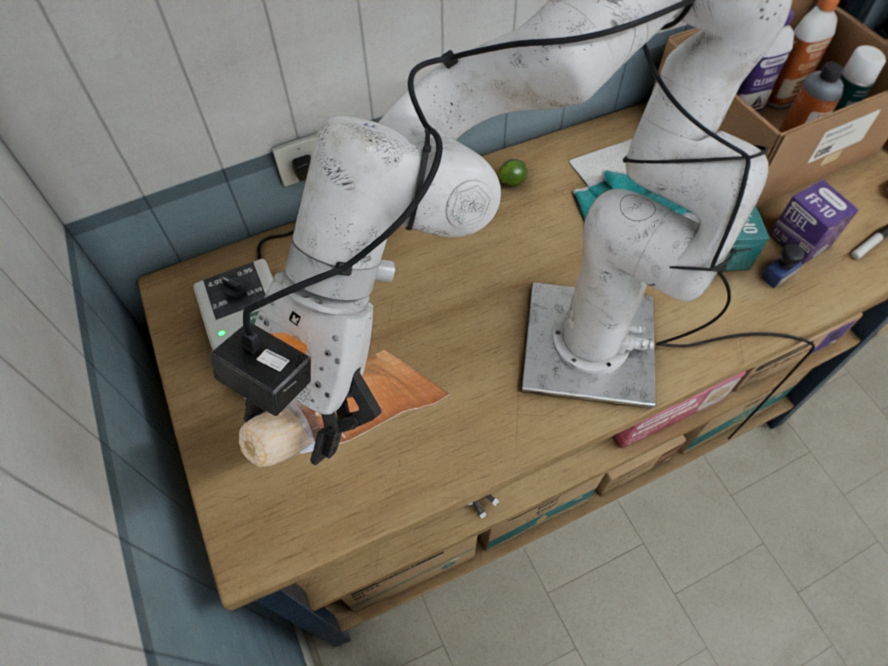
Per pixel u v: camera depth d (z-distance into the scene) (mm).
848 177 1235
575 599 1651
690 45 646
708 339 1037
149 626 701
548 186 1232
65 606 537
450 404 993
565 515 1612
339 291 507
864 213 1184
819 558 1682
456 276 1122
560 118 1297
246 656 1037
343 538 887
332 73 987
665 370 1015
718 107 666
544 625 1620
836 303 1075
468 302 1093
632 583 1668
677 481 1813
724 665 1552
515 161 1198
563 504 1519
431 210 497
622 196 773
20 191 838
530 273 1122
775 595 1637
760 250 1064
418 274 1126
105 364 935
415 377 777
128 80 851
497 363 1029
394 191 477
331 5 895
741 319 1062
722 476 1816
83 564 606
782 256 1056
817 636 1577
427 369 1026
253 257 1156
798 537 1715
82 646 536
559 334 1031
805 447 1854
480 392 1002
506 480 929
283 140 1048
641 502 1784
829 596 1628
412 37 997
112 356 986
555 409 984
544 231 1172
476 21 1023
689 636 1592
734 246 1052
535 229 1175
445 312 1083
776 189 1169
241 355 492
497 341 1051
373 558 1219
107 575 650
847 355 1503
